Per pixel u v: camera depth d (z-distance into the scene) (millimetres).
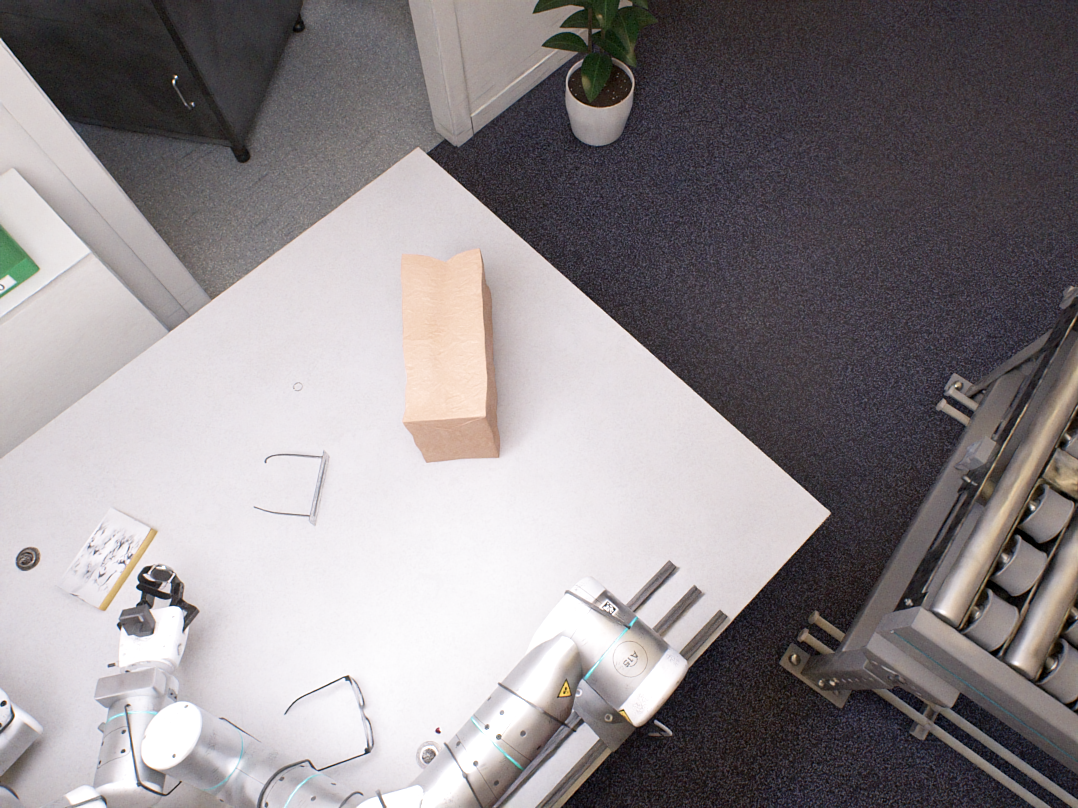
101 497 1689
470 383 1512
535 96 3023
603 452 1724
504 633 1586
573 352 1812
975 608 1590
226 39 2603
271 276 1886
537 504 1682
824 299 2701
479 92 2829
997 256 2762
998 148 2932
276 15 2888
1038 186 2869
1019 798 2141
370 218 1945
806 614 2319
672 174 2890
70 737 1516
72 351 1825
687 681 2252
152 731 1240
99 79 2617
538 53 2931
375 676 1556
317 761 1500
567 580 1624
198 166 2906
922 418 2542
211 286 2722
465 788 1086
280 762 1268
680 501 1684
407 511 1677
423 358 1534
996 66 3075
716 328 2661
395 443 1732
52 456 1722
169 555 1643
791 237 2791
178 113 2701
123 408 1763
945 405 2468
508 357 1808
